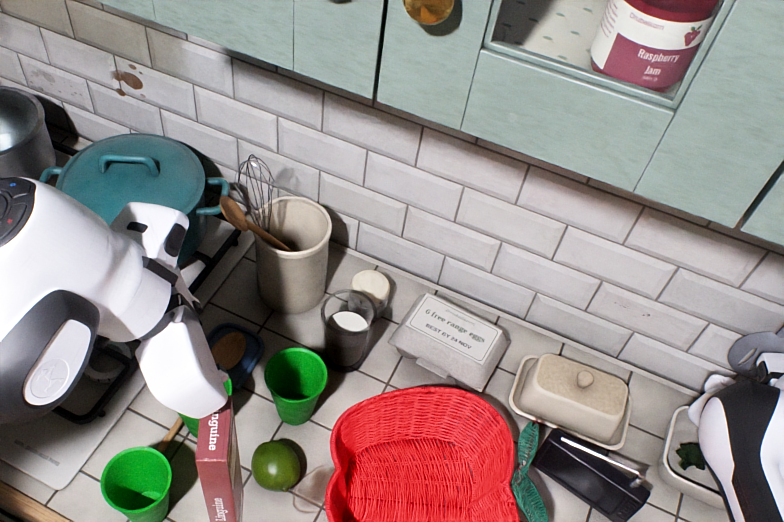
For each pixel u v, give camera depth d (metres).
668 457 1.029
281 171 1.172
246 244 1.227
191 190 1.084
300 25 0.544
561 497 0.994
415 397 0.983
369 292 1.109
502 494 0.908
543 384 1.025
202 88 1.122
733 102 0.437
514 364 1.117
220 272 1.190
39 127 1.164
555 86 0.484
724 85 0.432
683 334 1.023
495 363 1.063
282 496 0.978
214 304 1.160
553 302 1.100
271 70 1.030
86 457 0.992
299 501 0.975
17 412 0.539
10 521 1.375
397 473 1.000
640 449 1.041
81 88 1.259
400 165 1.044
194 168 1.112
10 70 1.317
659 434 1.056
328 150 1.088
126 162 1.093
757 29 0.402
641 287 0.997
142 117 1.238
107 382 1.053
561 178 0.931
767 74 0.416
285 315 1.153
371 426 0.994
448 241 1.109
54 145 1.316
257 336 1.114
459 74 0.511
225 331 1.123
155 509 0.880
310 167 1.137
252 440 1.024
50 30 1.191
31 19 1.187
